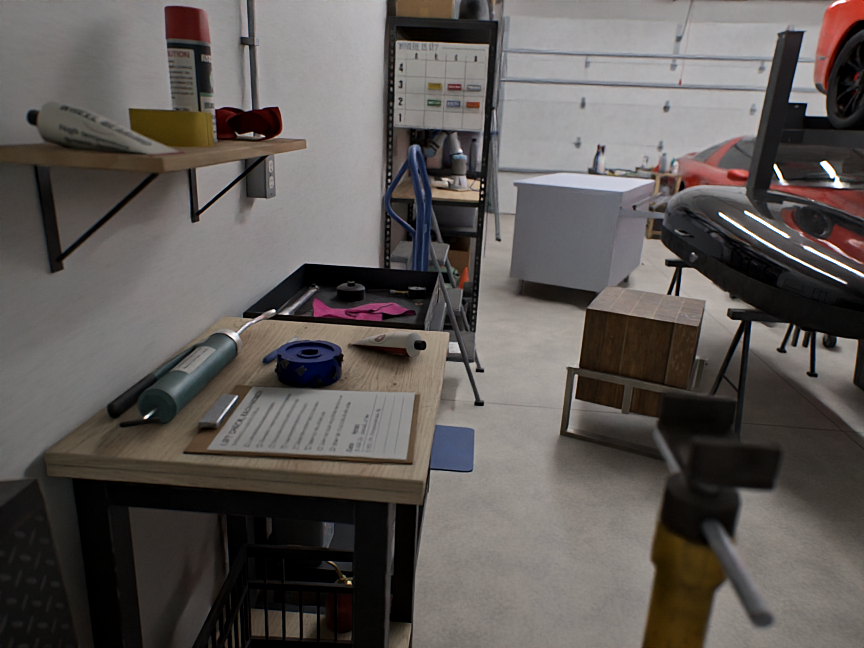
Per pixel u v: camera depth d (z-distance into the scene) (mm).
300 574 1727
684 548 499
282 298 1792
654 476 2613
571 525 2270
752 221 3056
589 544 2175
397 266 4721
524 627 1810
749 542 2235
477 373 3558
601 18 8615
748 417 3191
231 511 928
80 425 953
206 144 961
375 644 978
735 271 2917
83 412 980
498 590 1943
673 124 8902
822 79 5081
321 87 2231
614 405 2780
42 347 877
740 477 457
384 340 1269
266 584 1440
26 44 815
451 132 4124
